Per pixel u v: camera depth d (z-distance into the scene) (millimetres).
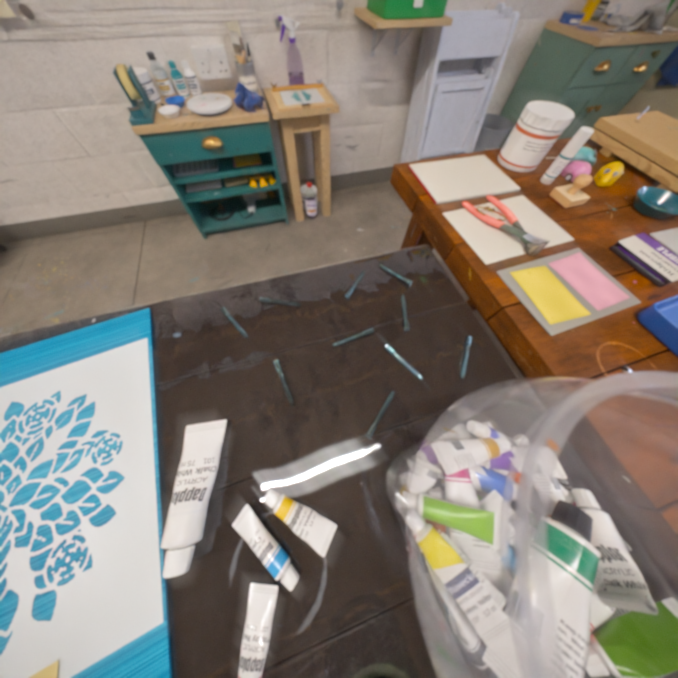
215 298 385
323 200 1545
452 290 404
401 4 927
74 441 275
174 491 242
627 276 389
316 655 204
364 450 282
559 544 176
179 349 340
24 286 1304
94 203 1420
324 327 363
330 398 311
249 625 206
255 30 1042
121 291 1302
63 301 1262
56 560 225
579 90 1320
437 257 1484
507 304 356
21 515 241
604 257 410
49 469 261
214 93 1073
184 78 1100
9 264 1379
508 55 1401
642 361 315
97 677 192
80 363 320
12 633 202
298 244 1514
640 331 338
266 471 270
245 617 214
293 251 1482
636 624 169
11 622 205
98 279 1340
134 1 885
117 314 366
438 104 1296
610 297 362
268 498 242
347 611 217
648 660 156
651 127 555
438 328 367
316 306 382
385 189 1832
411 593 224
